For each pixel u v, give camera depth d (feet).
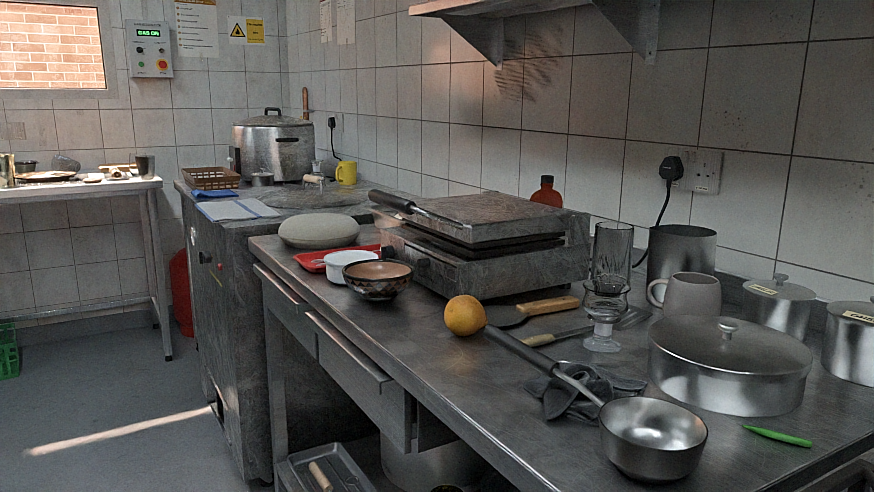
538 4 5.440
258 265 5.436
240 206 6.767
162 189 11.060
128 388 9.040
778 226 3.836
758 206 3.934
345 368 4.052
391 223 5.766
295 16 11.064
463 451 5.546
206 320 7.397
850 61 3.379
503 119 6.131
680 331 2.992
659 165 4.562
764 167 3.870
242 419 6.286
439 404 2.829
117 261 10.937
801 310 3.332
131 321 11.267
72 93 10.120
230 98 11.317
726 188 4.113
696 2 4.146
